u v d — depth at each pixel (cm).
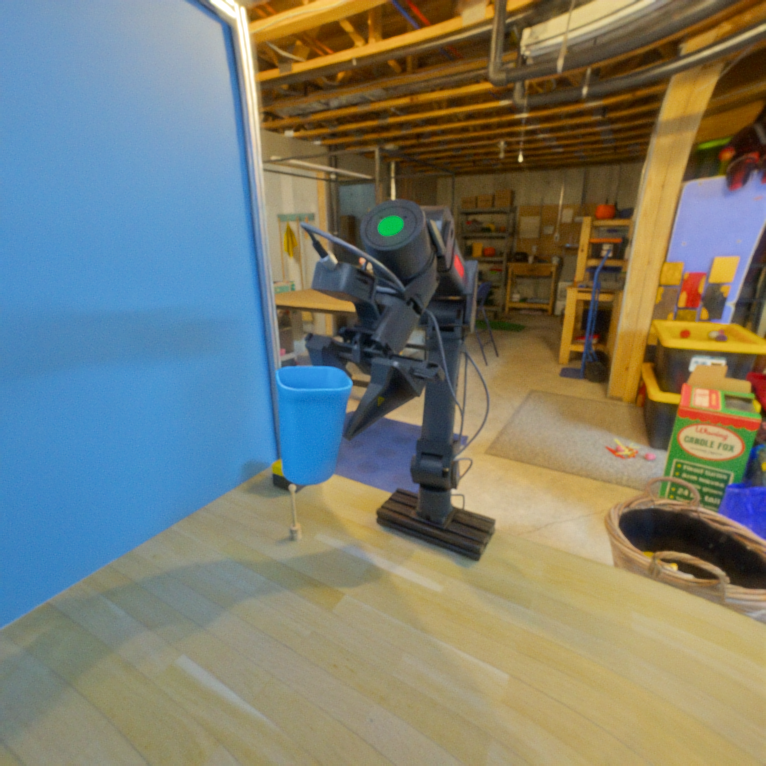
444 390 71.2
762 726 52.2
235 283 85.5
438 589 66.7
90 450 67.0
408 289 41.6
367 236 39.4
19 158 56.0
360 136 477.7
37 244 57.7
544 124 429.3
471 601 64.5
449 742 46.9
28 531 62.4
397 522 79.1
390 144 513.0
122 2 64.0
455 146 523.7
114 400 68.9
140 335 70.8
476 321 674.3
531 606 63.5
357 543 76.8
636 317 330.8
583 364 403.3
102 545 71.1
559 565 71.3
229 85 77.4
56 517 64.7
